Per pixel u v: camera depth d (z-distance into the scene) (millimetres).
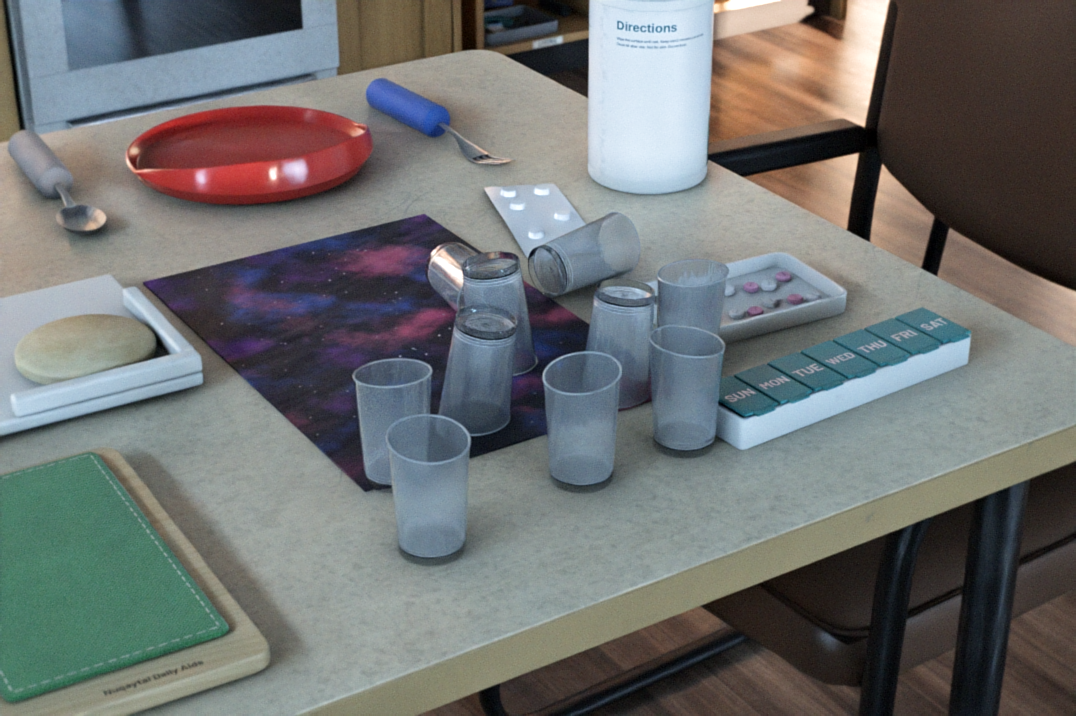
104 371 1278
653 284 1431
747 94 4051
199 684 1005
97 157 1703
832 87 4090
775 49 4321
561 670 2252
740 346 1371
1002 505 1355
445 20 3744
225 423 1271
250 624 1043
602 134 1618
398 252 1514
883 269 1488
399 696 1029
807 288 1448
